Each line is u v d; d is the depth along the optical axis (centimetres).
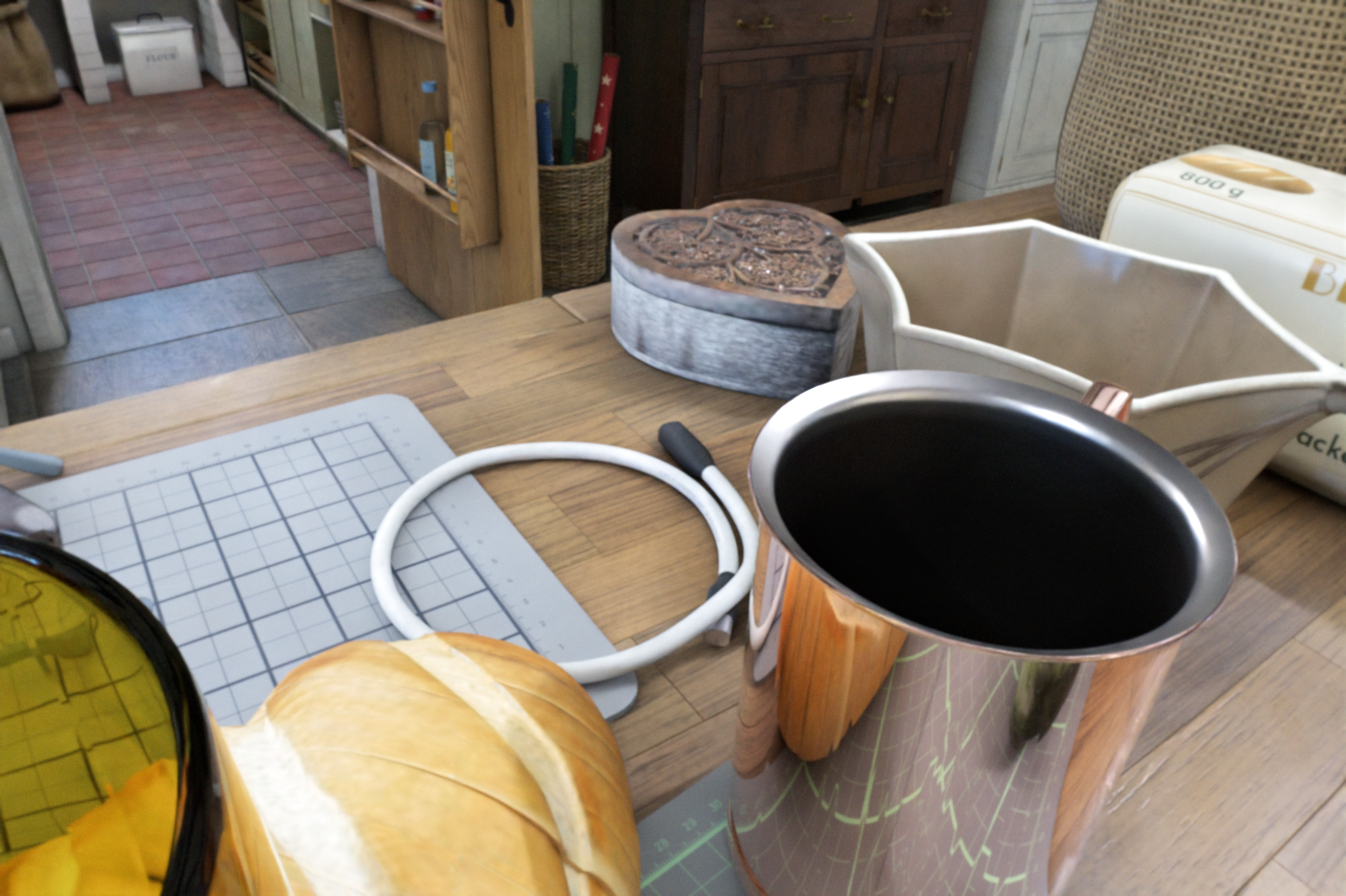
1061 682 15.8
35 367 225.7
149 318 249.4
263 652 30.6
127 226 303.7
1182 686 31.2
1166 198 40.9
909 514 24.6
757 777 21.3
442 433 42.3
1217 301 35.8
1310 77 46.5
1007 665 15.7
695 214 52.2
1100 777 18.2
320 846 16.4
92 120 407.6
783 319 43.6
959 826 18.0
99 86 428.2
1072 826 18.9
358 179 348.5
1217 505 18.7
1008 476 23.3
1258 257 38.4
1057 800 17.9
